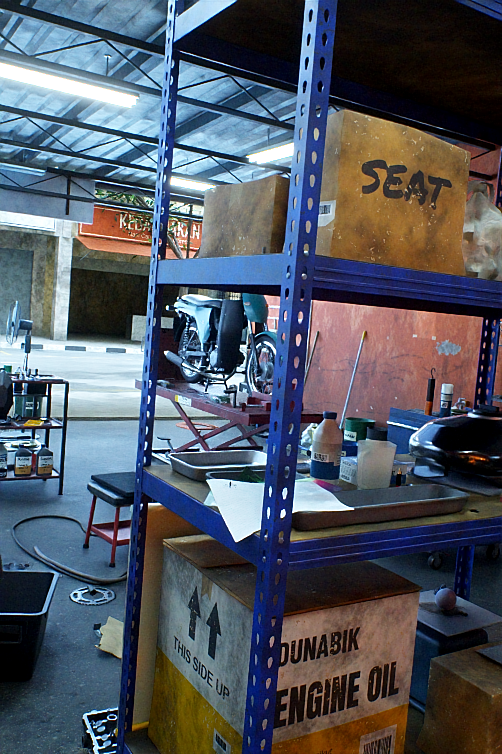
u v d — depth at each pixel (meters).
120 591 3.455
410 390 6.771
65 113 6.106
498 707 1.676
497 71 1.765
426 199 1.372
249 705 1.268
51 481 5.432
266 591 1.231
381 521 1.417
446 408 4.039
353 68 1.826
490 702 1.665
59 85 4.635
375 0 1.434
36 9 3.968
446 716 1.763
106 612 3.207
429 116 2.101
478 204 1.573
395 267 1.302
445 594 2.045
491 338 2.339
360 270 1.259
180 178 6.572
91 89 4.780
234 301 5.633
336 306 7.765
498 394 5.902
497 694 1.670
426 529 1.422
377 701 1.538
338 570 1.637
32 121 5.806
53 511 4.668
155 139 6.356
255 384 5.562
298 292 1.192
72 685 2.575
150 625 1.829
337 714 1.478
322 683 1.449
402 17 1.502
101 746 2.127
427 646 1.992
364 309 7.368
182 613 1.652
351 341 7.533
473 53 1.664
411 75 1.842
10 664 2.548
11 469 5.211
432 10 1.458
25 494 5.015
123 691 1.768
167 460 6.291
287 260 1.204
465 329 6.219
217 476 1.575
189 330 6.492
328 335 7.872
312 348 8.117
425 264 1.388
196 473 1.617
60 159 7.715
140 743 1.760
